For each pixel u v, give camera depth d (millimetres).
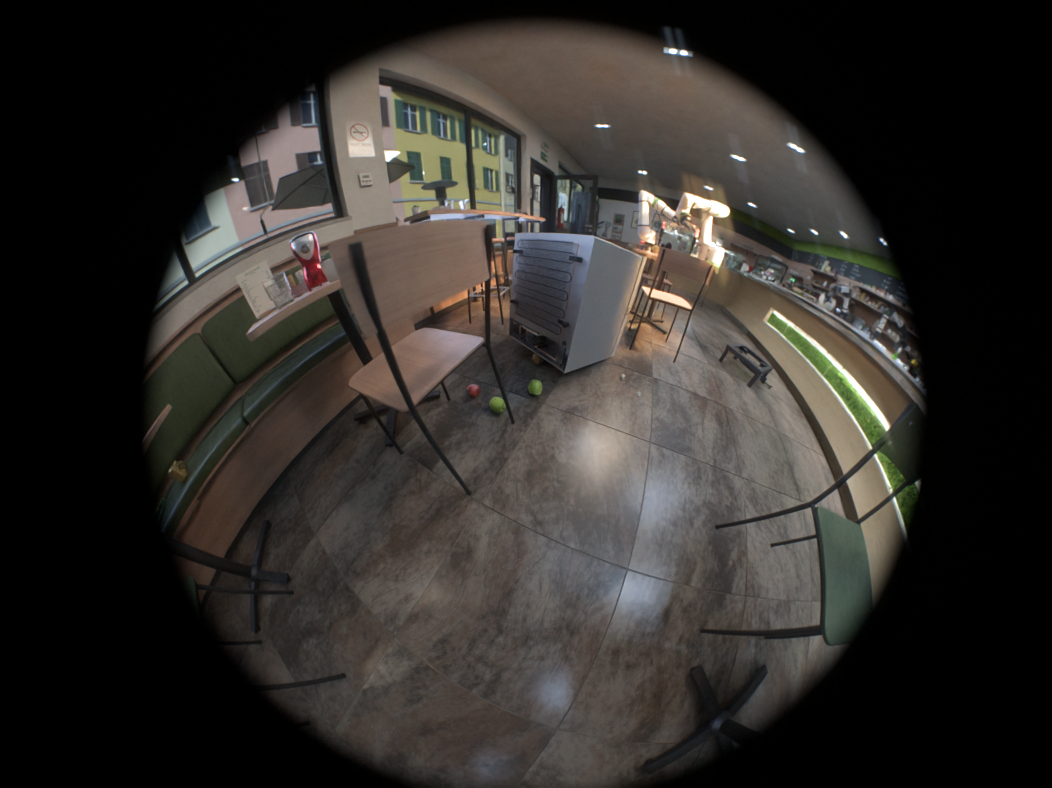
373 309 232
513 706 245
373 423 961
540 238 831
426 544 592
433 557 564
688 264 891
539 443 903
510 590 511
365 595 426
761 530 535
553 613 462
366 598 419
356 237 159
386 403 444
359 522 604
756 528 548
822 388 872
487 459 843
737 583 421
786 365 1396
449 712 205
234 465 360
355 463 785
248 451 436
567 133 1615
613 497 729
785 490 632
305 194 927
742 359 1271
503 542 619
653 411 1044
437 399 1090
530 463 835
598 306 931
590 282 788
